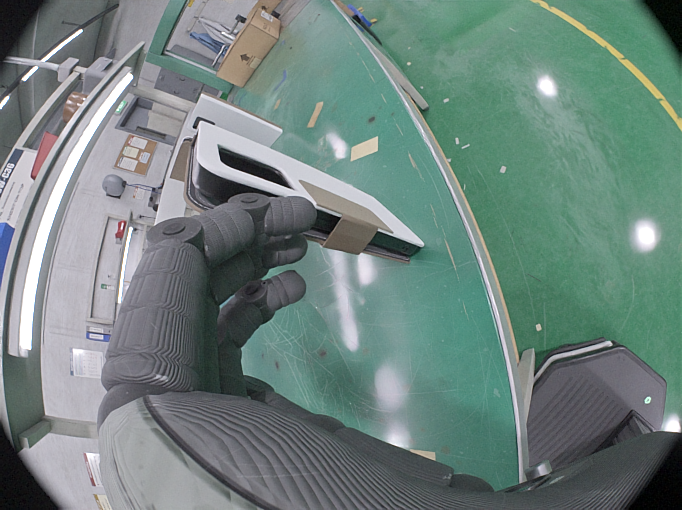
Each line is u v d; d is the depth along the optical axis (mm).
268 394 74
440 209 184
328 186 155
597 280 524
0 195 197
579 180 602
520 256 747
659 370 257
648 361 306
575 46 540
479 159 911
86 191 1952
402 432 165
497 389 126
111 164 2305
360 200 179
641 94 344
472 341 148
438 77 1105
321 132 326
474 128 938
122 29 1896
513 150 803
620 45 350
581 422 316
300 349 275
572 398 360
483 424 124
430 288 179
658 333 302
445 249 176
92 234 1925
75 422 233
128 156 2528
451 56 1052
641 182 407
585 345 457
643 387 215
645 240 395
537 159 728
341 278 248
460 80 1005
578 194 604
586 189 581
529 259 721
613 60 408
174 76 2909
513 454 101
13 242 170
